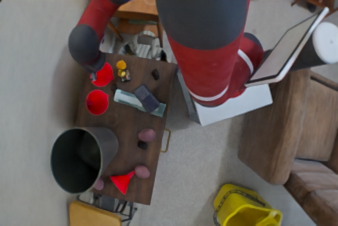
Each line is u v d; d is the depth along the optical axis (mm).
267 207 1116
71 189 546
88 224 758
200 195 1458
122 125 809
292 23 1344
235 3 129
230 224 1236
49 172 700
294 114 811
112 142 698
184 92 1227
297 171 895
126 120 807
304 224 1590
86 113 794
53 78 641
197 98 420
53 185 739
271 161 882
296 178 819
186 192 1448
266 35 1347
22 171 499
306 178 785
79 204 765
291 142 819
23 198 504
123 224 1456
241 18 148
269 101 863
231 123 1407
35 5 412
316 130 964
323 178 782
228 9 133
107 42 1152
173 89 1358
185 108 1377
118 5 390
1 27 332
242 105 858
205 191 1456
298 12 1334
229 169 1446
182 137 1398
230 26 154
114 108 799
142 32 1120
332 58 238
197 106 847
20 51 410
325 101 950
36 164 591
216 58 213
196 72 260
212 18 143
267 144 955
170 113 1375
